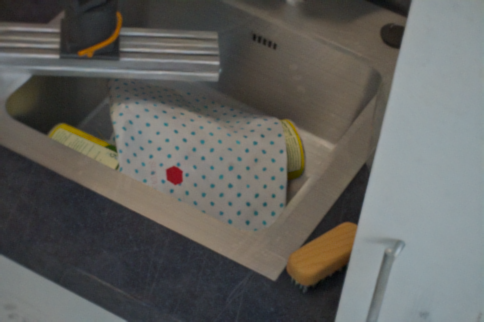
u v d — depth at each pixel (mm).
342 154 1550
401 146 1131
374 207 1186
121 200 1457
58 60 1578
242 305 1372
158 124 1641
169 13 1792
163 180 1604
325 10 1746
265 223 1637
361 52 1691
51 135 1621
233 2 1736
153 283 1380
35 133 1518
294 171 1677
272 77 1765
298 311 1375
